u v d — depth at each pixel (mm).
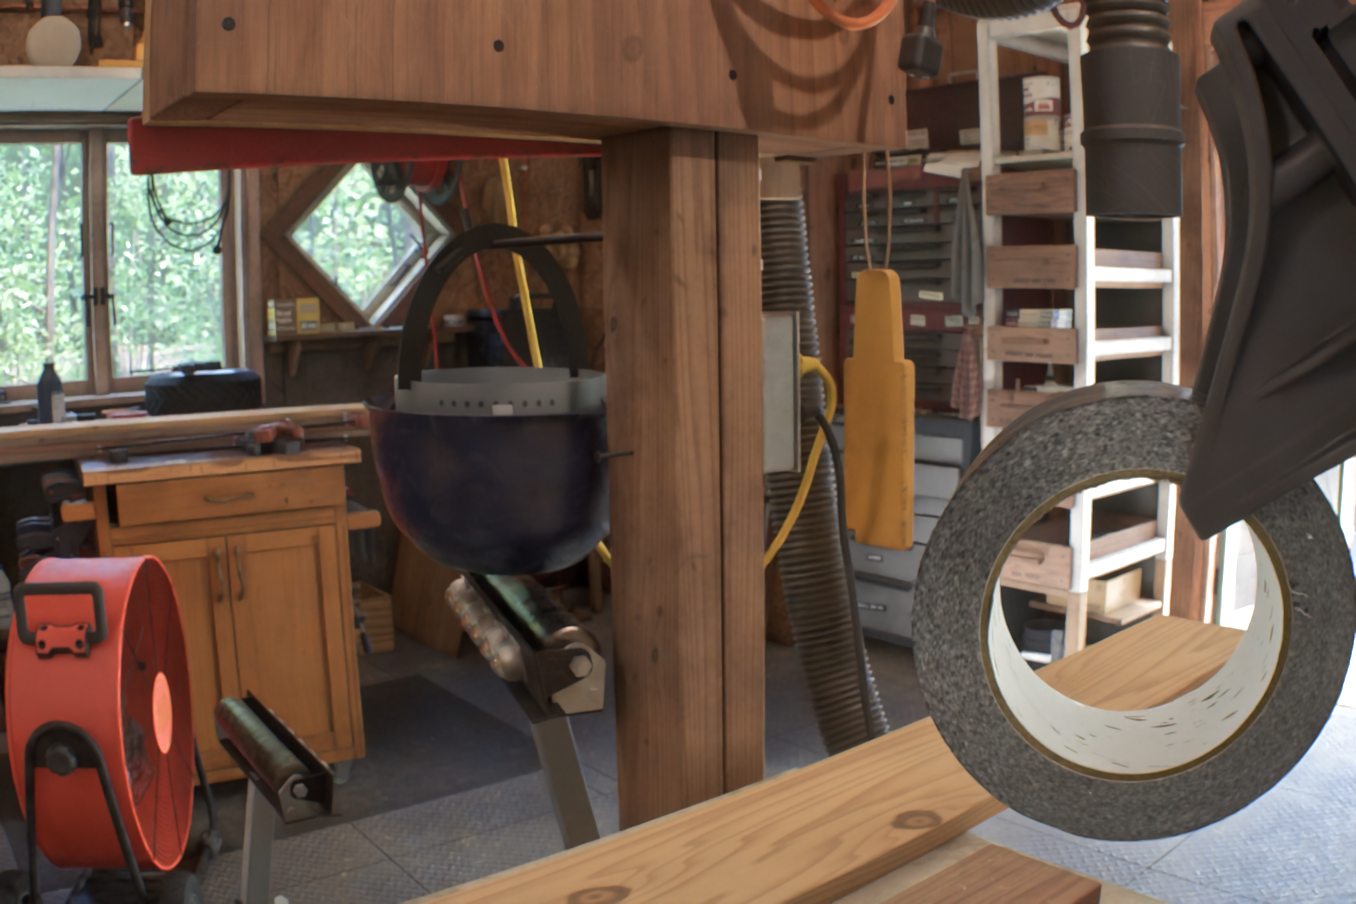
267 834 1444
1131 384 304
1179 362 3697
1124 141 831
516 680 977
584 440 946
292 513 2799
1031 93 3310
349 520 2879
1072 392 316
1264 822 2495
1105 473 279
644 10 797
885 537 1064
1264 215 242
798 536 1174
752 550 926
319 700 2874
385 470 1004
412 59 690
